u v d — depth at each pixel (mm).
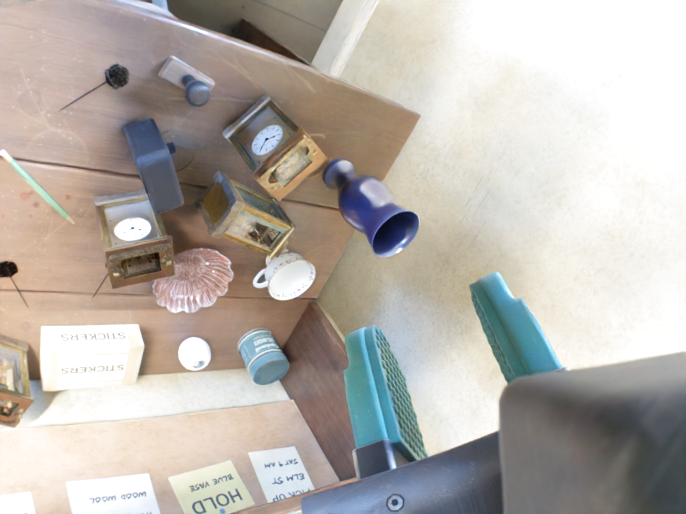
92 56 444
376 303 1163
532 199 863
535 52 860
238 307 835
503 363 141
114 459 646
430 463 109
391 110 717
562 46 815
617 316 727
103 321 690
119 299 680
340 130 694
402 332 1094
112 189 562
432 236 1044
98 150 518
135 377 738
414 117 751
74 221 559
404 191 1115
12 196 490
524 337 128
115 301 679
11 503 503
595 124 768
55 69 430
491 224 931
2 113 425
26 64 409
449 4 1029
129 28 446
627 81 719
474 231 961
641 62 698
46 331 626
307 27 1323
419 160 1084
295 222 772
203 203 634
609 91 746
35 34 395
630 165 719
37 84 429
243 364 957
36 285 584
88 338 658
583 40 781
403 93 1132
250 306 850
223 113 578
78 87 457
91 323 679
